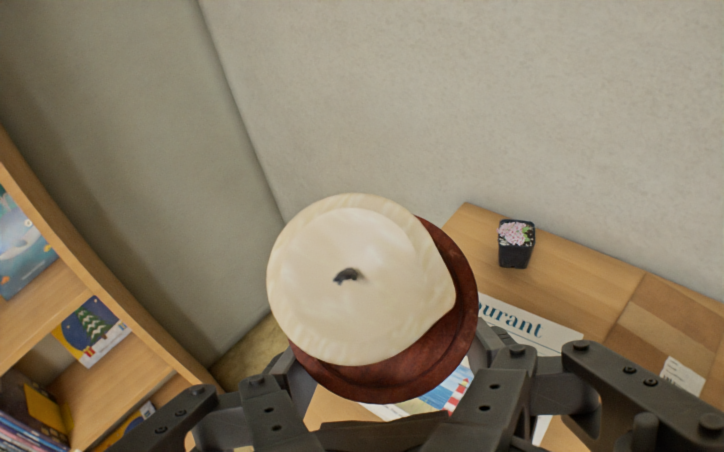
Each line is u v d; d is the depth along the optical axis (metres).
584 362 0.083
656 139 0.371
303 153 0.989
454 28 0.476
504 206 0.624
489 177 0.608
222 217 1.194
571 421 0.087
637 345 0.395
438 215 0.765
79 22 0.660
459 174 0.653
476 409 0.066
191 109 0.979
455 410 0.068
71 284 0.652
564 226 0.555
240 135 1.138
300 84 0.804
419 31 0.518
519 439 0.062
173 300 1.144
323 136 0.873
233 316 1.377
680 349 0.371
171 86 0.907
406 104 0.634
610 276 0.488
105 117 0.800
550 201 0.547
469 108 0.549
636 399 0.061
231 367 1.345
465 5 0.442
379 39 0.578
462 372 0.407
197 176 1.072
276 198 1.326
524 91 0.466
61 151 0.740
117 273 0.961
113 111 0.811
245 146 1.167
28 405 0.639
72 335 0.832
